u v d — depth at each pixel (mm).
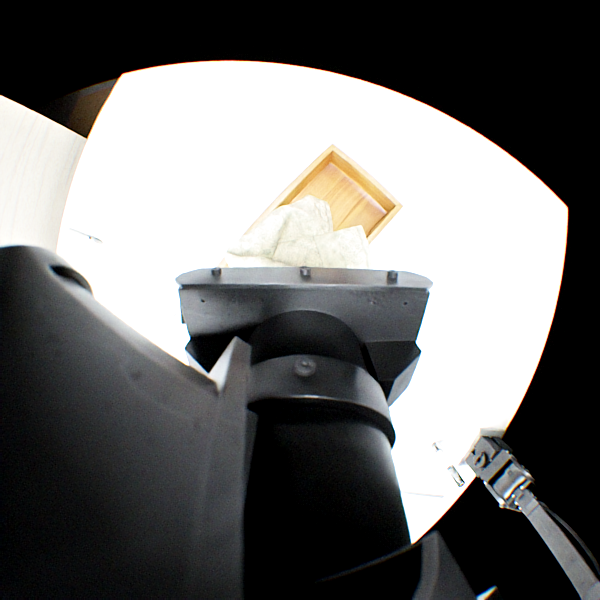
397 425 426
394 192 361
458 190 352
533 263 362
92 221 385
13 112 133
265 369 66
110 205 379
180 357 420
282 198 322
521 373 401
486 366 401
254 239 297
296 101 339
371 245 377
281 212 310
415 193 359
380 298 96
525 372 400
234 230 382
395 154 349
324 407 56
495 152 330
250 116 347
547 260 358
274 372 63
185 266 394
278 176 365
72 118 896
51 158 305
